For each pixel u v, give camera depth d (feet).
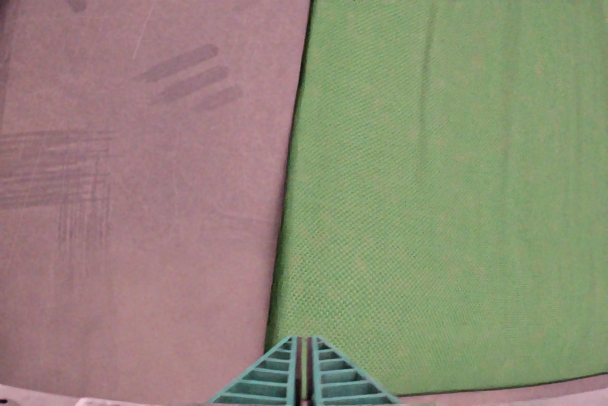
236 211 1.234
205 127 1.210
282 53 1.305
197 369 1.172
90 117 1.092
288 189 1.260
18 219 1.013
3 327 0.982
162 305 1.146
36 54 1.037
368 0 1.392
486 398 1.567
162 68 1.169
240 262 1.233
